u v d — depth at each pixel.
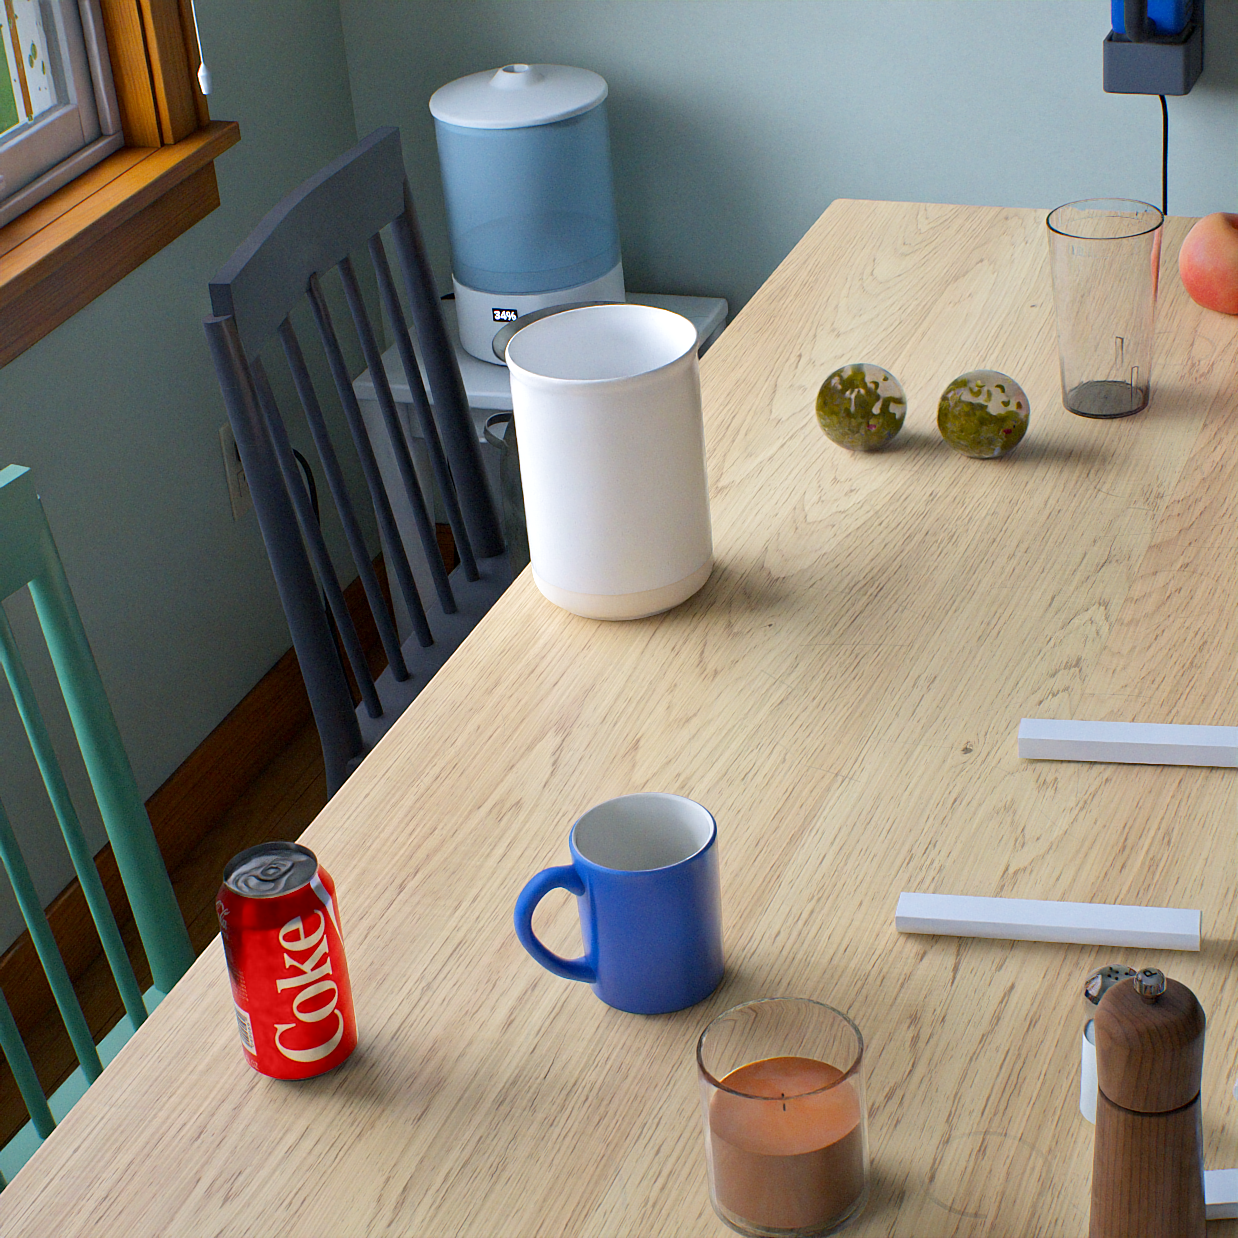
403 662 2.429
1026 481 2.013
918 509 1.988
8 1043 1.876
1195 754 1.649
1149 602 1.838
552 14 3.114
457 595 2.568
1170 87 2.808
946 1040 1.445
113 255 2.778
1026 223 2.466
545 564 1.873
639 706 1.776
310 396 2.313
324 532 3.310
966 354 2.223
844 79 3.024
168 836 3.009
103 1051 1.993
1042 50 2.927
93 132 2.855
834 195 3.096
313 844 1.665
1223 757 1.646
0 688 2.696
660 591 1.860
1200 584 1.854
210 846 3.070
